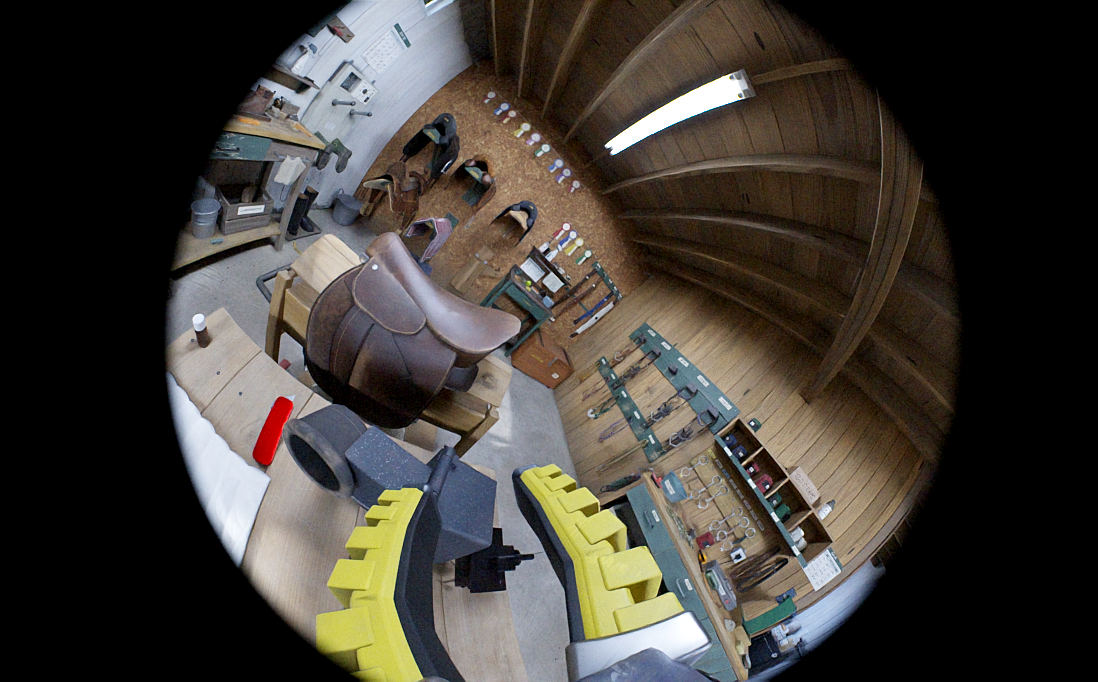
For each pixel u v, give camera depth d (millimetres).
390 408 377
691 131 705
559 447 1974
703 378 1542
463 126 1281
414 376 369
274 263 416
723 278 1596
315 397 181
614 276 2766
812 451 601
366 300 289
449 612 97
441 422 533
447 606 105
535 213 1663
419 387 382
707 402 1403
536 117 1412
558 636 344
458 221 1859
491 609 137
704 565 547
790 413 864
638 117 885
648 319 2452
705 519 874
